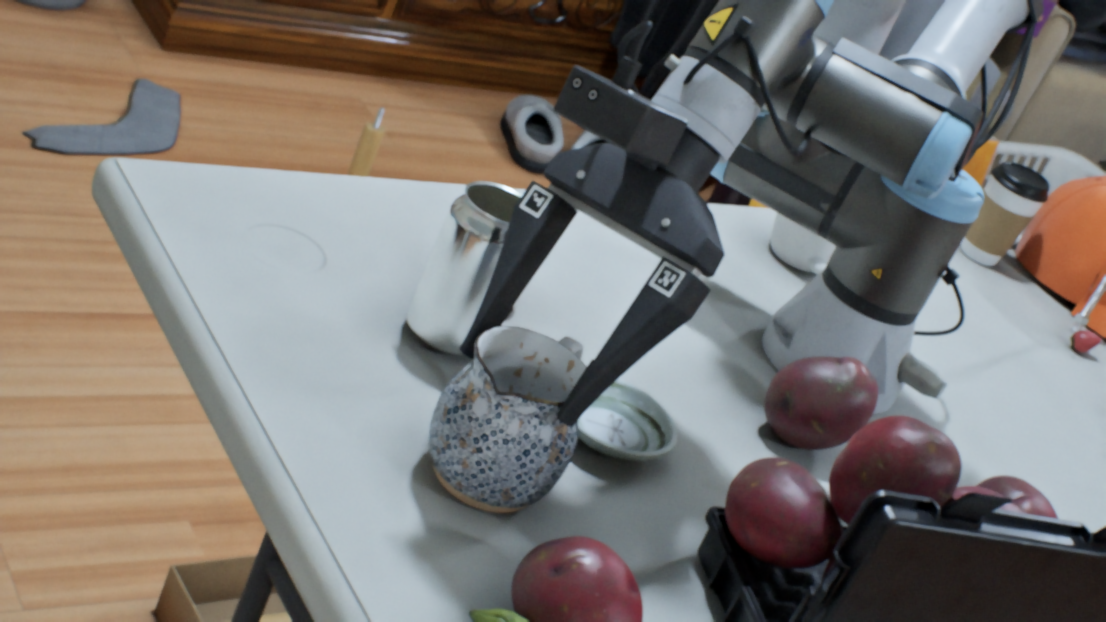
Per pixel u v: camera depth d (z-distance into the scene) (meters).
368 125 2.500
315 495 1.022
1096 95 4.121
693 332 1.402
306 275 1.236
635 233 1.055
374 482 1.056
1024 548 0.980
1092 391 1.628
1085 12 3.895
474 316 1.193
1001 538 0.971
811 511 1.050
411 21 3.453
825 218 1.357
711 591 1.099
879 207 1.336
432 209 1.405
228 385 1.089
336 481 1.042
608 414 1.220
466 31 3.540
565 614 0.948
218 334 1.127
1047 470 1.444
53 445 2.103
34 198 2.566
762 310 1.490
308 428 1.077
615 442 1.192
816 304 1.388
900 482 1.016
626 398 1.237
